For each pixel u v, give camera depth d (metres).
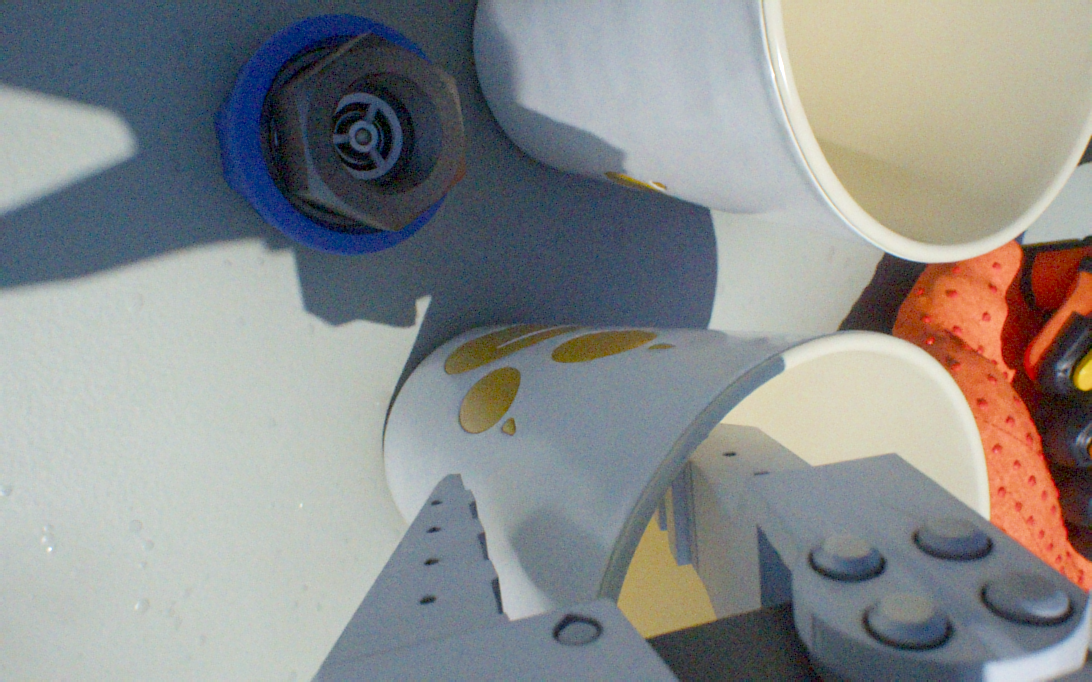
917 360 0.138
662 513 0.146
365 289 0.203
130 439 0.181
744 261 0.266
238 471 0.194
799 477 0.093
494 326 0.210
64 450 0.175
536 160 0.218
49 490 0.175
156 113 0.175
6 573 0.173
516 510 0.139
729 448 0.132
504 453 0.150
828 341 0.125
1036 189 0.152
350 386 0.205
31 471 0.173
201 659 0.196
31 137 0.164
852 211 0.125
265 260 0.190
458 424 0.172
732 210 0.160
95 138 0.170
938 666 0.063
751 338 0.136
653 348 0.146
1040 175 0.154
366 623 0.096
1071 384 0.261
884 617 0.066
